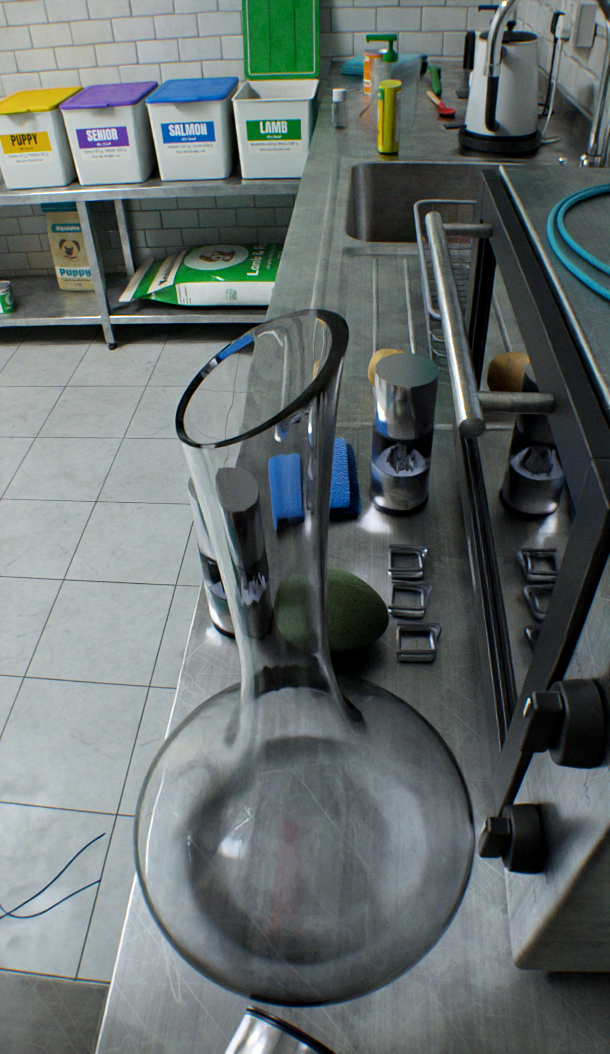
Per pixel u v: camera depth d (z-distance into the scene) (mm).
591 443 264
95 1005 350
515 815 312
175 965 364
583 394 288
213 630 539
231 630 527
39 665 1615
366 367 816
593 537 252
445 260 419
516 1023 337
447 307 374
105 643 1660
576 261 377
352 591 491
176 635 1673
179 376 2522
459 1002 346
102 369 2583
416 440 575
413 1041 334
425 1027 338
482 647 477
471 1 2174
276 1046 293
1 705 1535
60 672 1600
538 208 440
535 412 313
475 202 967
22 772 1413
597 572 257
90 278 2726
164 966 364
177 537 1918
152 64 2377
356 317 907
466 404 306
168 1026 342
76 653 1639
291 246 1079
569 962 326
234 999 351
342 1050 332
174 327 2798
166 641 1660
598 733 233
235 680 505
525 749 255
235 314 2560
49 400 2445
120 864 1270
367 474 668
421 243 855
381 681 500
